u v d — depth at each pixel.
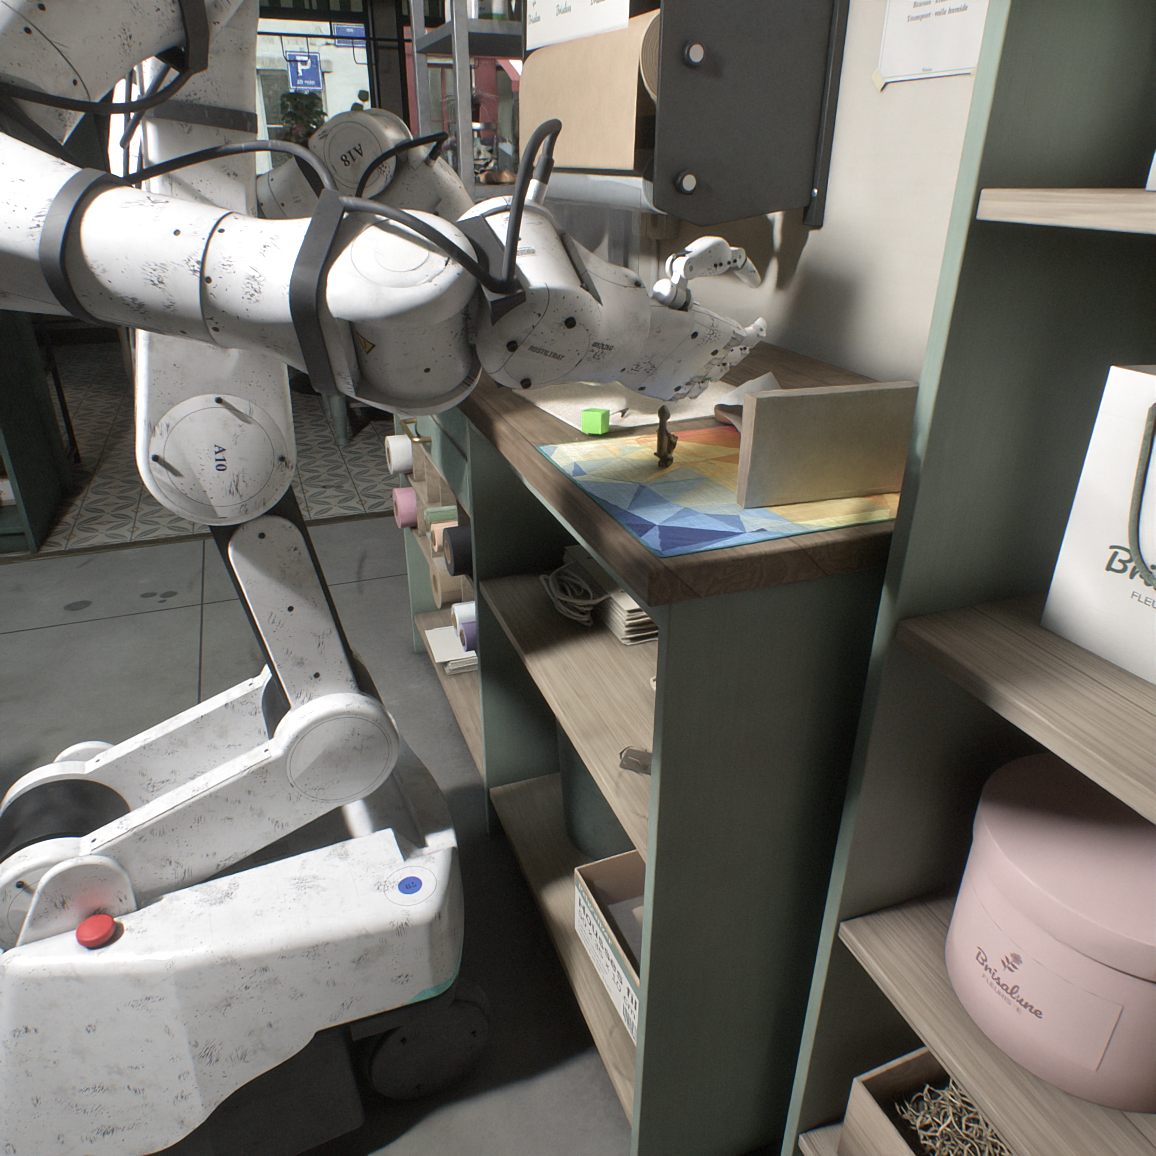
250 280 0.481
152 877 1.060
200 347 0.849
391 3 6.471
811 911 0.981
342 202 0.477
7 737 1.968
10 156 0.494
